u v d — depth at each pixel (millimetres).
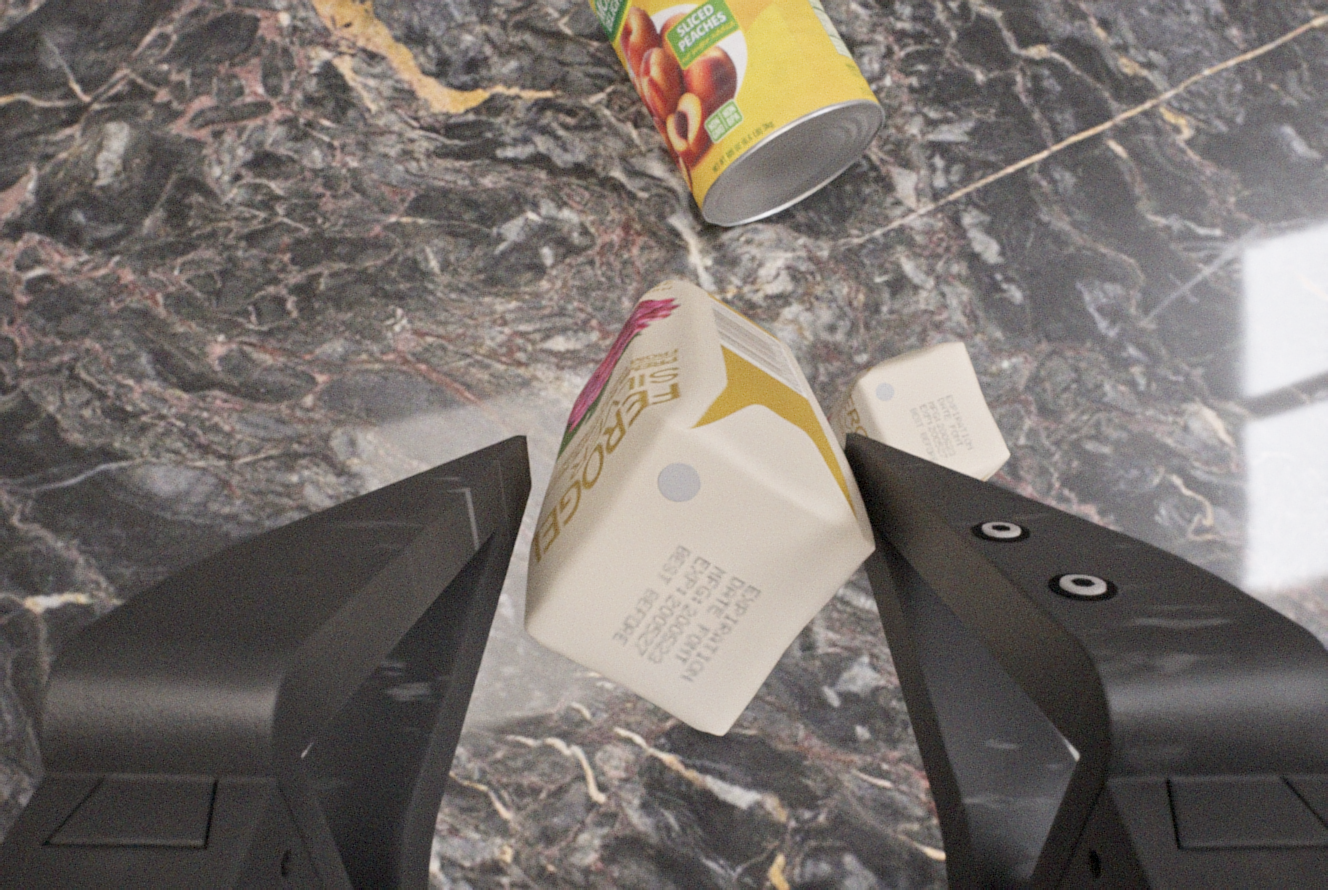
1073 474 365
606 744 359
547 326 381
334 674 81
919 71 388
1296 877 65
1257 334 369
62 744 72
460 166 391
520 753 360
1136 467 364
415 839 105
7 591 375
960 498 110
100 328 388
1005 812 102
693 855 353
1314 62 383
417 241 387
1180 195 378
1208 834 68
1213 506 361
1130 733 70
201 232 392
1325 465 362
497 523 131
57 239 394
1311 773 71
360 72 398
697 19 317
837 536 120
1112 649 73
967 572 97
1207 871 65
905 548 117
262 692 72
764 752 356
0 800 365
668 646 126
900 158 384
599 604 124
